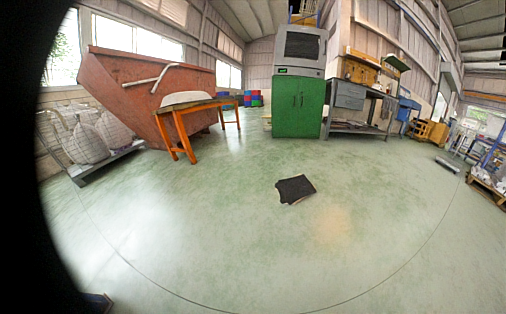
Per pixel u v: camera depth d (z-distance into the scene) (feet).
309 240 0.998
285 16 12.757
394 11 2.852
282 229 1.108
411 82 6.133
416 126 6.456
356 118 6.435
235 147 3.052
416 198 1.456
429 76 5.374
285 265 0.662
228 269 0.438
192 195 1.097
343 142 4.319
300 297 0.346
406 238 0.787
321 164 2.715
